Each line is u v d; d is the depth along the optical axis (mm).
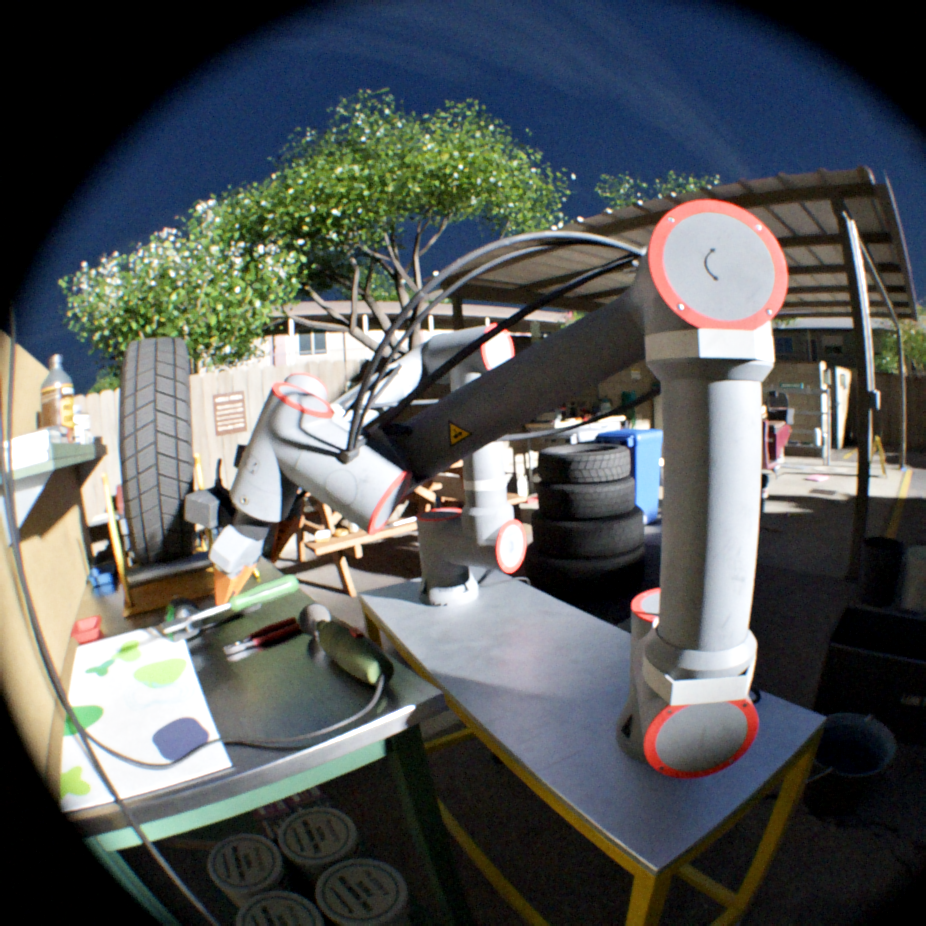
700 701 419
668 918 890
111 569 1124
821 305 6314
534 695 793
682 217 331
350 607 3133
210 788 400
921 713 1236
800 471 7003
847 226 2326
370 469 482
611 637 976
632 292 481
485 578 1282
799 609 2577
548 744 661
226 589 537
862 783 1009
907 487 5408
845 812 1069
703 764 436
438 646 984
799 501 5124
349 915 679
